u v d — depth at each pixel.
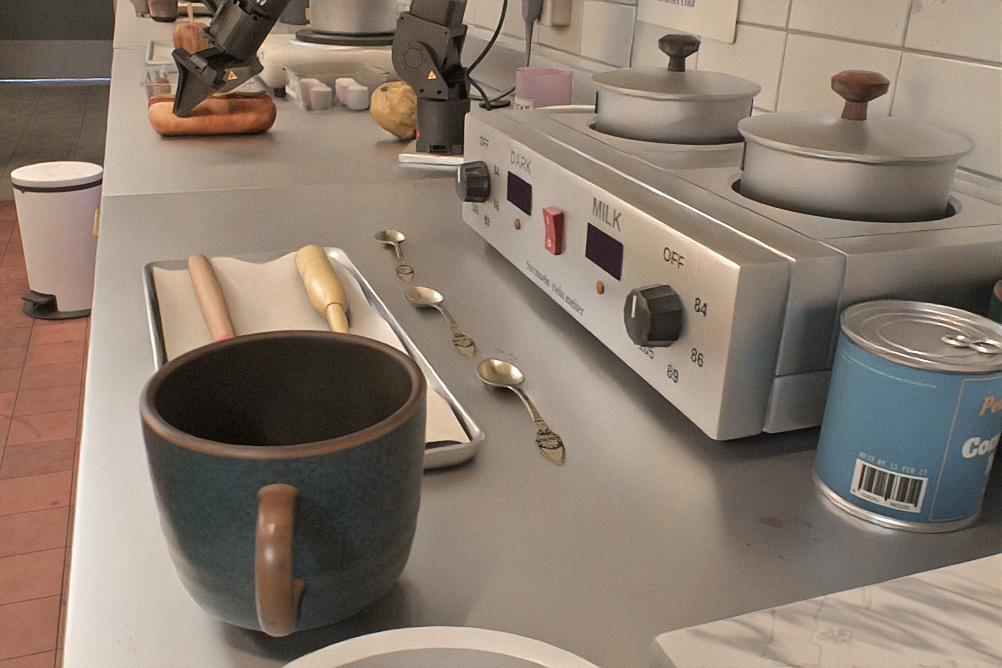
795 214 0.502
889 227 0.486
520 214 0.669
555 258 0.618
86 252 2.894
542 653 0.278
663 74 0.692
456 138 1.055
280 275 0.680
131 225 0.799
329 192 0.922
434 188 0.951
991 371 0.388
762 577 0.383
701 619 0.358
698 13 1.035
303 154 1.074
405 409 0.320
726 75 0.715
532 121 0.732
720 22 0.998
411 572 0.378
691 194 0.537
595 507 0.426
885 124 0.524
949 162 0.498
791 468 0.464
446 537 0.401
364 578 0.328
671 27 1.091
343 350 0.379
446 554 0.390
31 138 5.295
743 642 0.306
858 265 0.446
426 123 1.050
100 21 7.158
